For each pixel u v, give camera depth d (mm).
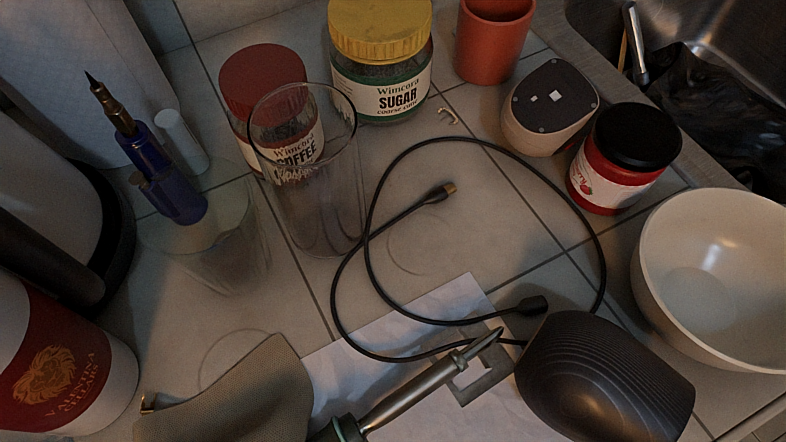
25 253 252
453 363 327
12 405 253
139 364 370
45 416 282
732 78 696
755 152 634
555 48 517
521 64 511
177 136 408
